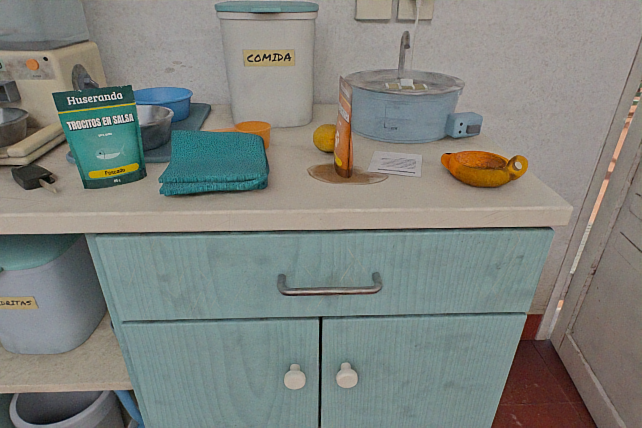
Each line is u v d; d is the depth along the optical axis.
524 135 0.996
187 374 0.607
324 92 0.928
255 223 0.489
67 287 0.693
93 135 0.503
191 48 0.873
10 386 0.672
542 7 0.862
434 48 0.892
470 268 0.534
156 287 0.528
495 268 0.535
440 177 0.569
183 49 0.873
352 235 0.502
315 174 0.575
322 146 0.623
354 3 0.844
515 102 0.956
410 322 0.575
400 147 0.673
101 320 0.803
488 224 0.502
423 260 0.524
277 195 0.517
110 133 0.512
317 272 0.527
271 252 0.509
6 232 0.481
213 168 0.530
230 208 0.486
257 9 0.637
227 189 0.502
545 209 0.496
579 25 0.881
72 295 0.707
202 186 0.495
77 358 0.722
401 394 0.647
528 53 0.905
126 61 0.880
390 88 0.681
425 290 0.548
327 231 0.506
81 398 0.953
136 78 0.897
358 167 0.598
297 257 0.514
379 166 0.600
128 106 0.515
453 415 0.678
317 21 0.857
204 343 0.578
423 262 0.526
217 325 0.563
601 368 1.072
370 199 0.509
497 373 0.633
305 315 0.561
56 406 0.917
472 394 0.654
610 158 1.032
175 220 0.482
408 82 0.686
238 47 0.686
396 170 0.587
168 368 0.599
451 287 0.548
